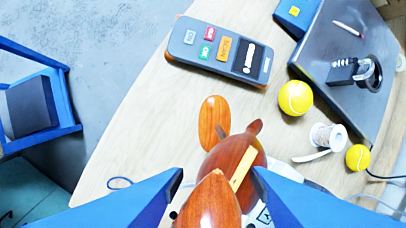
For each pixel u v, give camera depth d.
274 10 0.358
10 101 0.743
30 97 0.777
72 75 1.046
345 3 0.352
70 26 1.021
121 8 1.093
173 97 0.332
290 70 0.382
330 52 0.341
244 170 0.091
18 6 0.897
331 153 0.419
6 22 0.880
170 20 1.170
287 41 0.378
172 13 1.170
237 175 0.091
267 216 0.280
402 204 0.341
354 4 0.360
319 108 0.403
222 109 0.216
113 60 1.104
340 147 0.349
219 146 0.132
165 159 0.333
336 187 0.431
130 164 0.320
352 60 0.287
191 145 0.343
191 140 0.342
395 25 0.490
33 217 0.614
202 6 0.336
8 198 0.573
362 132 0.374
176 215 0.084
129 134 0.318
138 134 0.321
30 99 0.777
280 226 0.054
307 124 0.397
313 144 0.401
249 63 0.327
